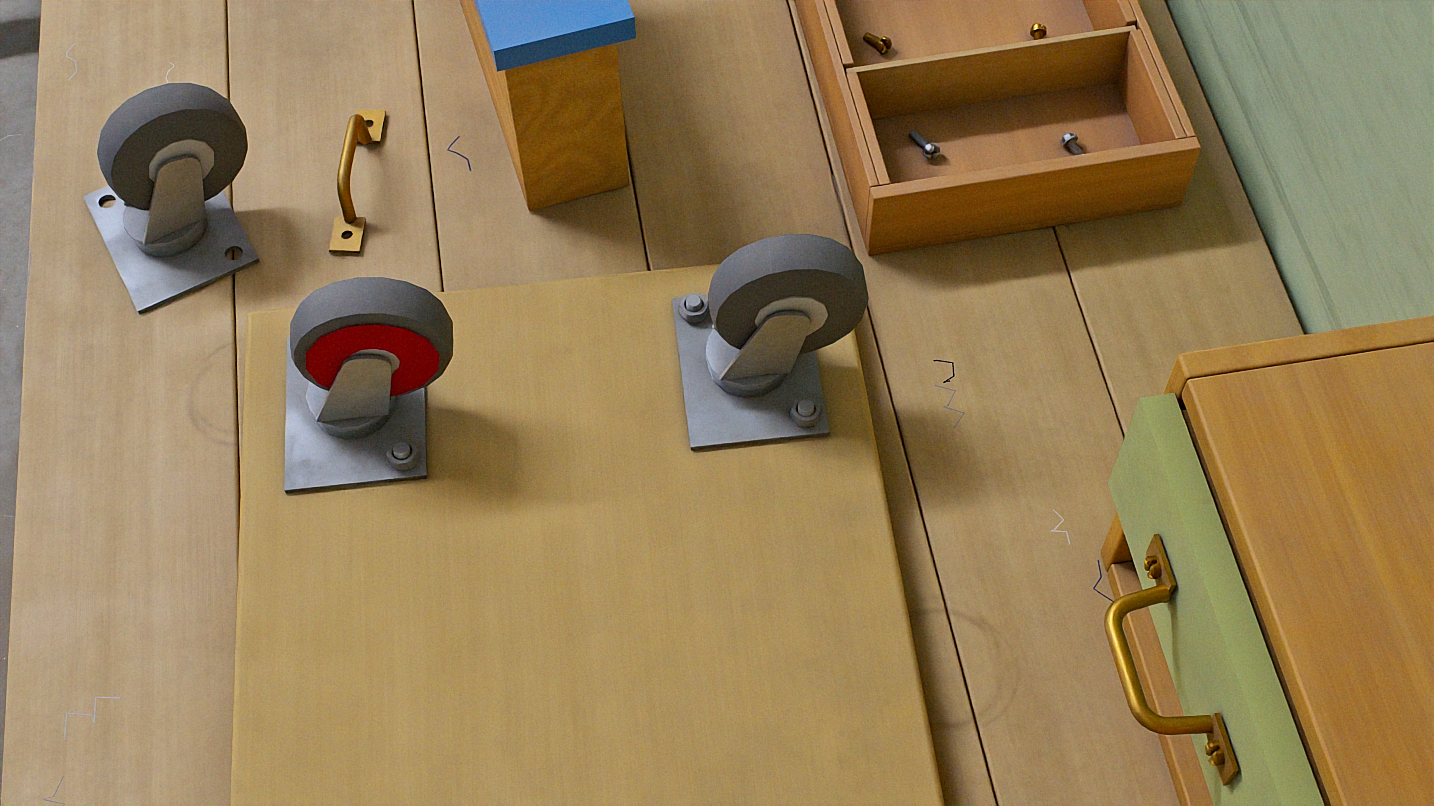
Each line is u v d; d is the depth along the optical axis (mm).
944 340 865
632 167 927
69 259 899
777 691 747
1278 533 617
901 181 911
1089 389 849
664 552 783
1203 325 868
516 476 805
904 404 846
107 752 758
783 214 908
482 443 814
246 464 810
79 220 912
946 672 772
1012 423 840
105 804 745
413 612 769
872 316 874
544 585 775
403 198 917
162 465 833
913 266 890
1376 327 662
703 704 745
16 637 787
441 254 898
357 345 759
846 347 840
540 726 740
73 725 764
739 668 753
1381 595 604
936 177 859
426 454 811
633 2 990
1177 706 750
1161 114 884
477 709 745
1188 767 735
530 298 858
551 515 794
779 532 788
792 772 728
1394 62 746
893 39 964
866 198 870
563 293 859
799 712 742
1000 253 893
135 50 975
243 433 820
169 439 841
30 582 802
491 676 753
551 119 857
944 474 825
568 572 778
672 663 755
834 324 791
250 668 756
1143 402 664
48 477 831
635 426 818
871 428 817
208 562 806
